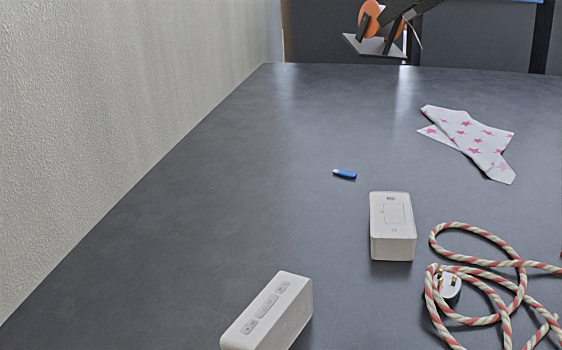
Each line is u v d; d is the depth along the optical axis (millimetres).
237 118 1254
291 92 1446
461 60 1982
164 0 1243
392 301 595
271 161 999
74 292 627
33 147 771
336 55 2095
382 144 1055
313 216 795
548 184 849
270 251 710
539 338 498
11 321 568
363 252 696
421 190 857
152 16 1184
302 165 975
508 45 1898
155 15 1200
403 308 581
